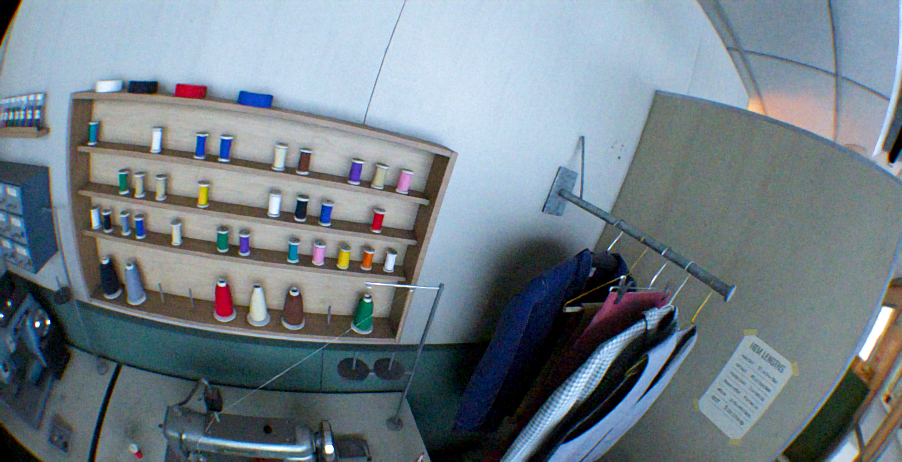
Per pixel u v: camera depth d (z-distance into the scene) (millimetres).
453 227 888
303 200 625
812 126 1009
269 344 797
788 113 1137
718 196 760
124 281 492
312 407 880
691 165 852
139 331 567
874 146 516
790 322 498
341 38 551
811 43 505
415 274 771
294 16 482
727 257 717
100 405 356
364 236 708
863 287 293
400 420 969
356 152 674
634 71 897
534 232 1024
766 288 588
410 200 717
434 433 1385
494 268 1022
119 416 392
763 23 665
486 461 775
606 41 802
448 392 1248
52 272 310
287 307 694
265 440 510
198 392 685
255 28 455
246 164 541
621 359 614
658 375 675
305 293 771
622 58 854
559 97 833
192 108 456
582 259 742
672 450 715
